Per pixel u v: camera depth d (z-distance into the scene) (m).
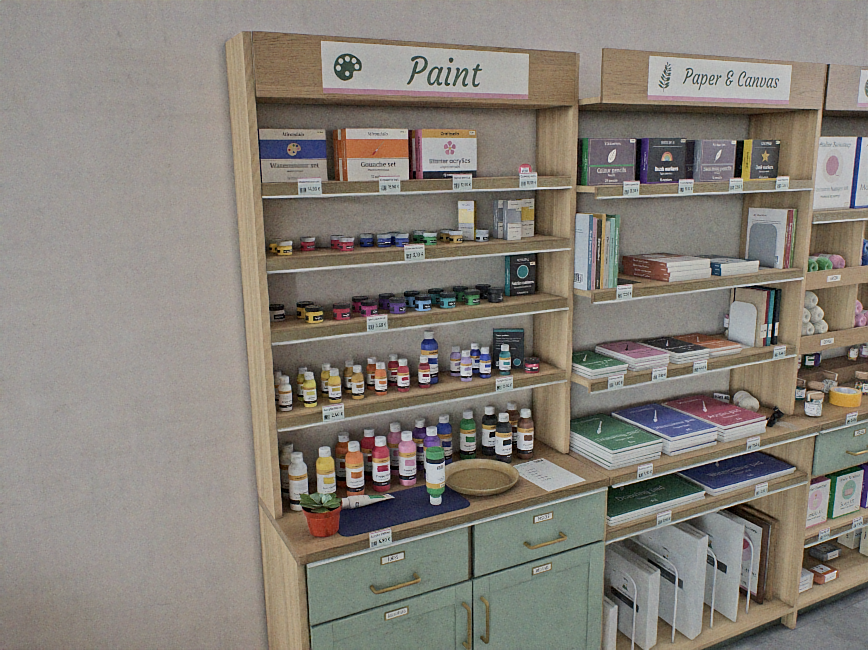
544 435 2.584
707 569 2.924
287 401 2.057
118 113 1.871
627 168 2.374
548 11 2.374
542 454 2.491
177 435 2.091
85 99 1.832
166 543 2.135
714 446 2.540
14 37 1.742
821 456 2.785
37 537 1.973
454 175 2.106
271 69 1.815
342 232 2.191
